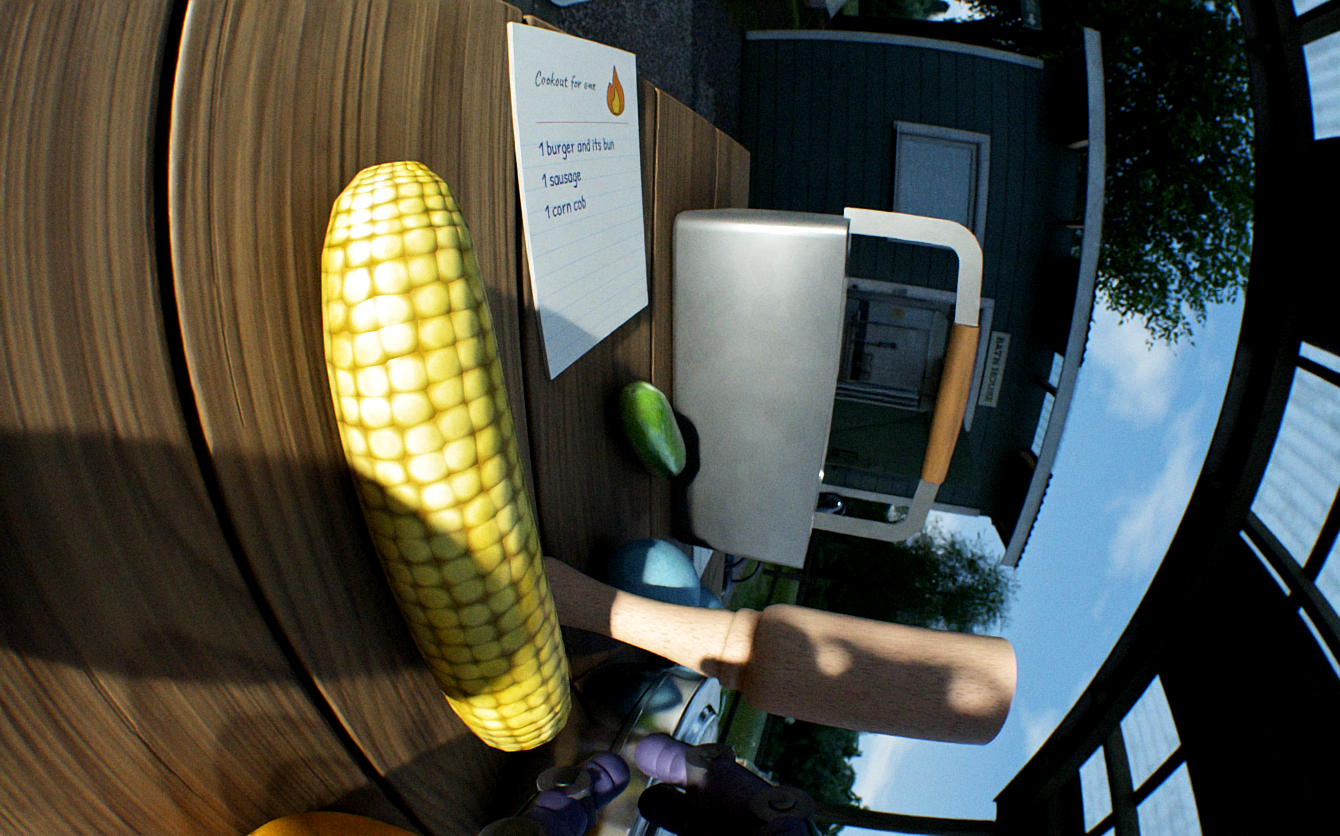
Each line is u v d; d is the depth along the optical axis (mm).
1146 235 6237
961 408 334
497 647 114
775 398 315
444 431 94
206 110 51
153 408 56
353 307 80
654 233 275
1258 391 793
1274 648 613
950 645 150
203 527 69
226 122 57
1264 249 824
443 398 92
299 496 95
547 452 206
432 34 100
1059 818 1403
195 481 67
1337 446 510
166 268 56
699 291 303
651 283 286
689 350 322
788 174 3406
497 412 107
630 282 251
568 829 69
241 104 59
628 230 238
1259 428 788
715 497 363
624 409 238
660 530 366
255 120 63
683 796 89
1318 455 603
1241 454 862
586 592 196
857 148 3157
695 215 288
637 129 225
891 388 5771
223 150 59
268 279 79
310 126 77
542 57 145
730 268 290
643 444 256
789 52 3036
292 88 69
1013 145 2712
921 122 2913
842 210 3368
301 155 78
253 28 52
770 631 165
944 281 3275
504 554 111
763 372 311
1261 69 549
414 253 83
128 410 50
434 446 93
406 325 84
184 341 62
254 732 74
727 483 355
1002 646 146
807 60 3018
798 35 2947
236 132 60
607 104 194
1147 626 1434
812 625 165
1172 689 1117
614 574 246
